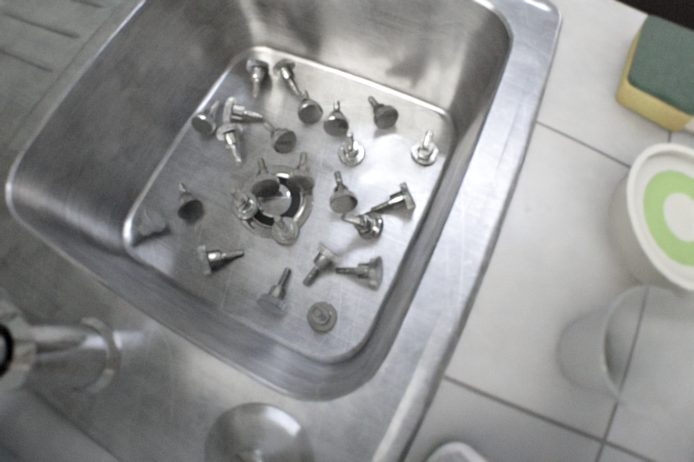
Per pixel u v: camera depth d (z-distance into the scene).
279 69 0.488
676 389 0.217
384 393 0.228
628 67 0.277
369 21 0.413
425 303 0.244
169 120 0.464
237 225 0.449
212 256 0.415
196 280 0.430
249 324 0.411
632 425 0.213
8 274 0.260
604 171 0.270
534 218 0.261
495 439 0.217
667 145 0.237
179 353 0.239
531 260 0.252
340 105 0.494
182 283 0.429
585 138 0.280
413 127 0.480
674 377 0.220
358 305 0.415
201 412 0.227
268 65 0.496
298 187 0.445
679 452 0.205
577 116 0.286
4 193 0.283
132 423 0.224
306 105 0.460
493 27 0.337
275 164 0.471
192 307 0.352
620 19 0.322
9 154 0.296
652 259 0.212
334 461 0.216
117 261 0.364
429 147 0.445
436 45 0.401
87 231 0.381
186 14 0.412
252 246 0.440
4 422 0.226
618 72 0.300
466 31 0.366
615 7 0.327
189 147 0.485
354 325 0.409
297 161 0.471
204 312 0.360
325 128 0.465
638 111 0.281
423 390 0.226
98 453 0.220
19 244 0.267
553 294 0.244
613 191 0.265
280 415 0.220
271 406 0.223
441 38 0.390
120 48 0.351
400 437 0.217
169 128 0.470
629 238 0.229
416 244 0.392
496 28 0.334
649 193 0.232
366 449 0.217
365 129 0.482
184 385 0.232
